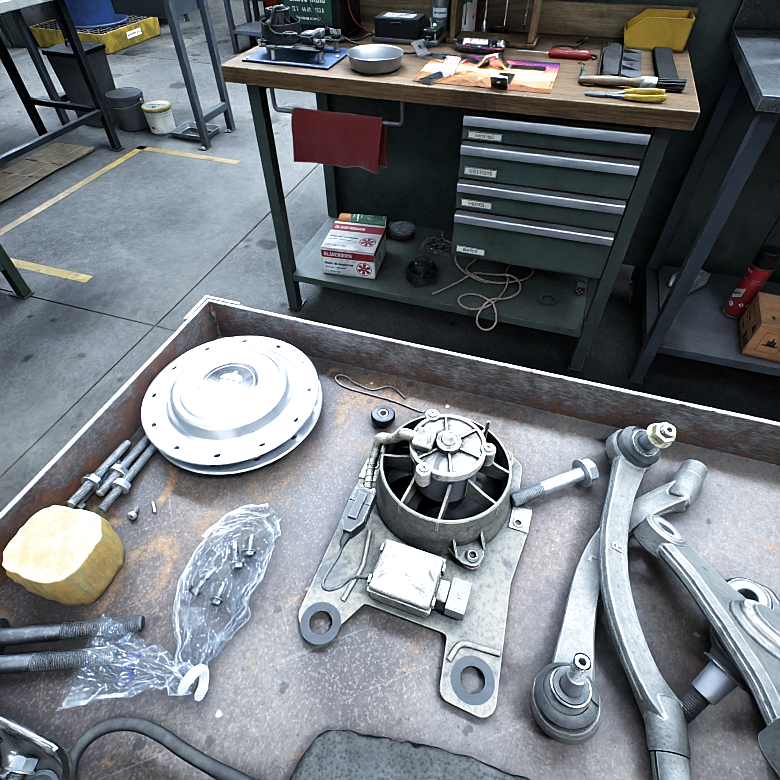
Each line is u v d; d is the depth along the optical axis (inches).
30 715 13.30
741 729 12.98
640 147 48.93
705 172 67.31
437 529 15.09
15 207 103.25
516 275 74.10
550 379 18.99
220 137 127.83
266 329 22.23
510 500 17.14
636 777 12.32
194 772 12.45
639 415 18.83
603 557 14.80
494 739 12.84
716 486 17.83
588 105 45.85
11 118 136.84
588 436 19.37
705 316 67.28
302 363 21.26
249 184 109.98
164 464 18.63
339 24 58.58
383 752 12.13
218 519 17.08
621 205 52.15
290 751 12.71
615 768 12.44
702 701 12.79
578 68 52.32
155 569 15.92
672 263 77.05
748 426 17.62
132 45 186.24
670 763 11.81
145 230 96.93
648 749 12.40
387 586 14.28
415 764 11.97
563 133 49.12
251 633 14.60
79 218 100.15
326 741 12.30
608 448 17.86
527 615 14.88
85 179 111.82
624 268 87.08
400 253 78.38
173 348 20.64
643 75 50.49
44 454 61.15
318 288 83.85
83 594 14.70
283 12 52.95
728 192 49.25
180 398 18.44
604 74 48.88
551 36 60.98
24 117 137.36
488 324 77.18
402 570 14.58
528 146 52.39
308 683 13.72
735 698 13.44
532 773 12.38
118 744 12.85
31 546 14.56
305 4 58.28
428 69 52.45
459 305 69.35
